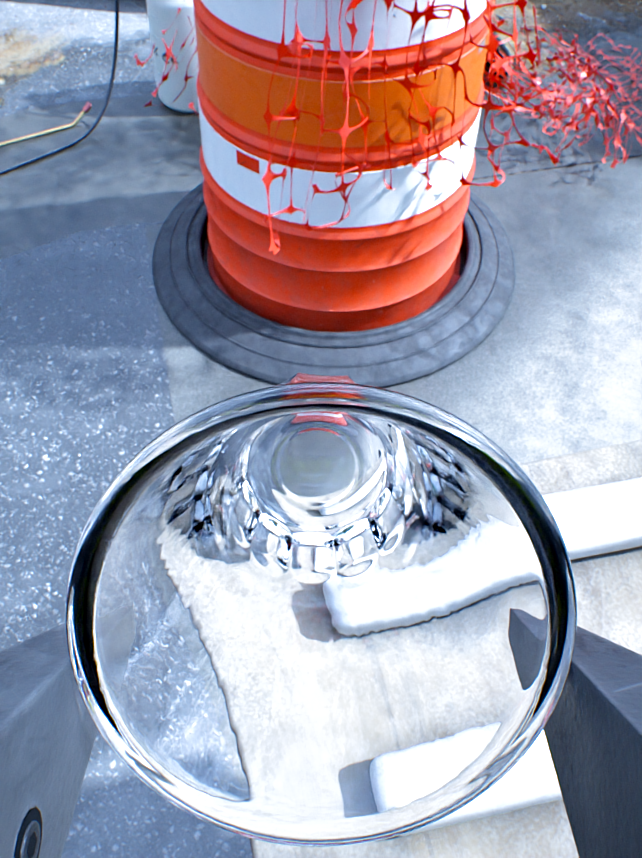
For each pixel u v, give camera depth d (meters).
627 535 0.313
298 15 1.072
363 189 1.277
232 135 1.279
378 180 1.268
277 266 1.438
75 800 0.106
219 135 1.315
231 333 1.531
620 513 0.318
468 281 1.614
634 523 0.315
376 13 1.063
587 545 0.311
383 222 1.343
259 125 1.232
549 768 0.257
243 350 1.514
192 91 2.031
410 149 1.246
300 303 1.496
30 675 0.097
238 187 1.357
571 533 0.312
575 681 0.101
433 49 1.135
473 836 0.259
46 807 0.094
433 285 1.564
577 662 0.102
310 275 1.430
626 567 0.322
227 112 1.266
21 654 0.105
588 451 0.359
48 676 0.097
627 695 0.091
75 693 0.105
